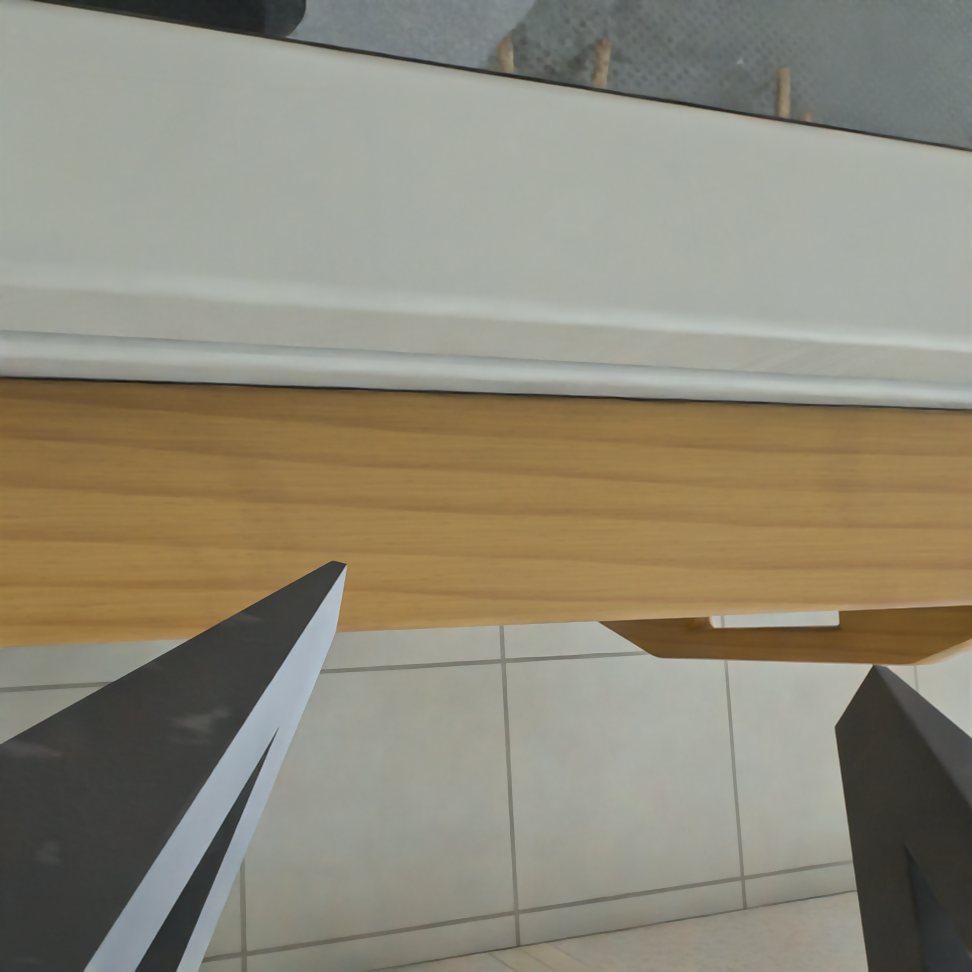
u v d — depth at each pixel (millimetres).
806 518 217
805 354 187
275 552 180
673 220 169
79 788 71
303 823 581
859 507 221
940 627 289
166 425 177
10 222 132
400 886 596
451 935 602
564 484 200
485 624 192
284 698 95
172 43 143
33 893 63
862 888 104
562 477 200
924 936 94
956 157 193
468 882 610
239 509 179
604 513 202
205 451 178
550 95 163
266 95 147
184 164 141
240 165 144
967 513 231
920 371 205
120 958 66
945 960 93
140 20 142
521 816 627
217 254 141
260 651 90
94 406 173
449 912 604
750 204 175
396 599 186
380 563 186
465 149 157
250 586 178
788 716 704
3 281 133
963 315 189
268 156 146
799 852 693
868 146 186
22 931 60
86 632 168
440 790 611
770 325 173
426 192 153
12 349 158
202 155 142
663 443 208
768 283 174
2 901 62
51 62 137
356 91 152
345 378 182
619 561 201
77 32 138
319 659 108
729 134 175
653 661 673
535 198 160
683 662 681
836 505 220
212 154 143
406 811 603
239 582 177
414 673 615
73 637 168
